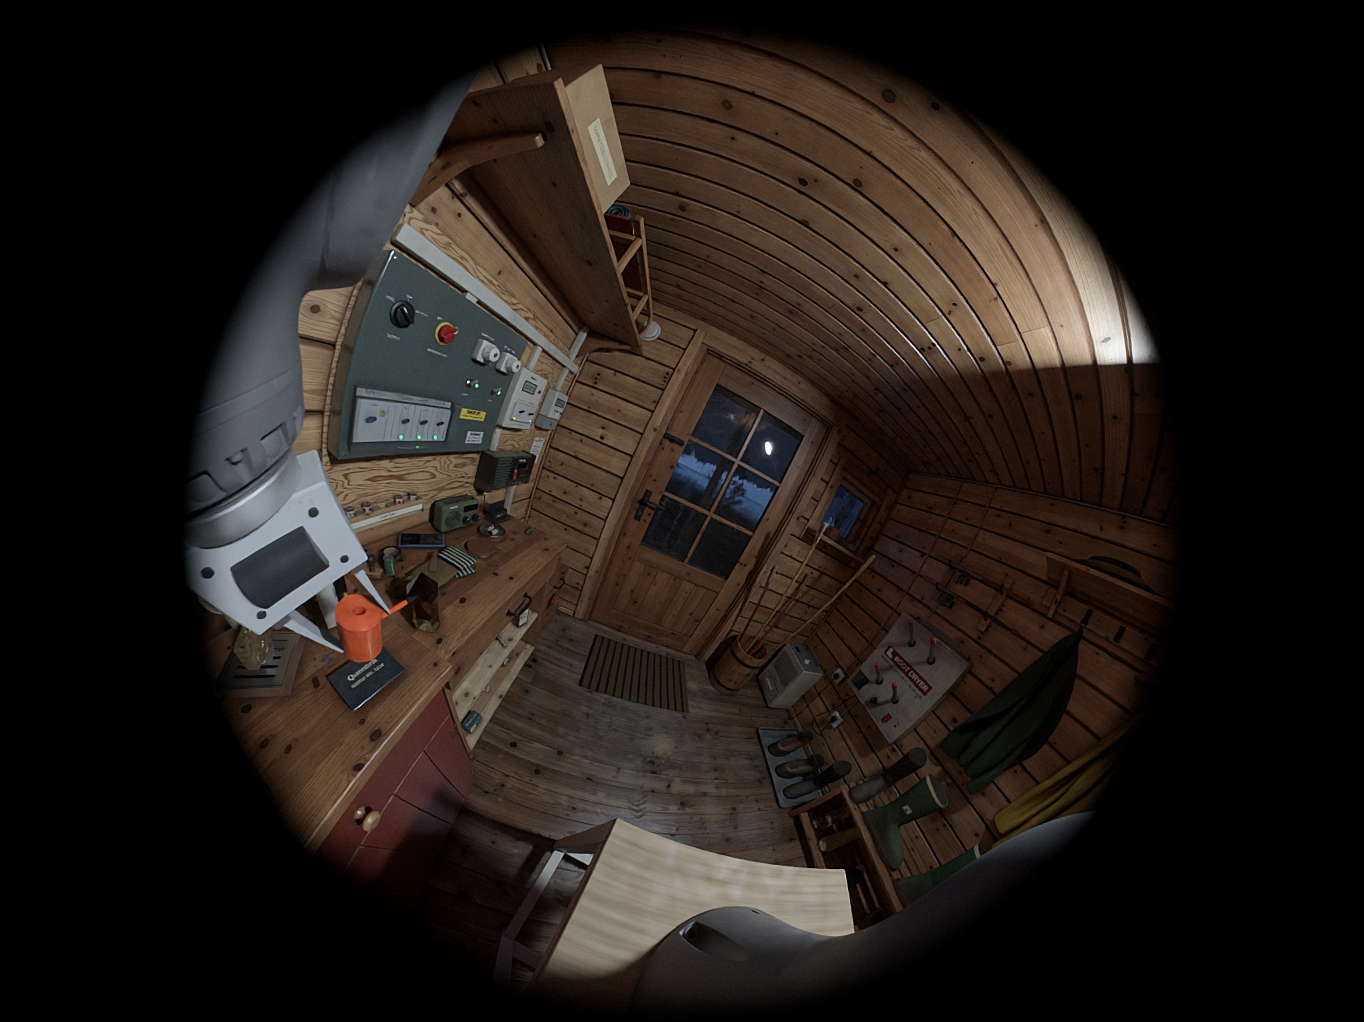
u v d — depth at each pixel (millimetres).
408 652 226
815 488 1388
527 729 735
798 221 338
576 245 366
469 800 351
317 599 120
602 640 1498
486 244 272
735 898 99
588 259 423
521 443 970
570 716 908
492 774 483
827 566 1566
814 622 1711
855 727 980
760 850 511
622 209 390
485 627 476
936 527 1062
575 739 810
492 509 791
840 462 1346
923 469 1219
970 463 784
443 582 424
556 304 666
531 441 1048
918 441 1006
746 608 1621
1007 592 529
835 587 1627
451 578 463
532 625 1055
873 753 782
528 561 727
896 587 1215
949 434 756
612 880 102
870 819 427
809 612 1676
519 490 1155
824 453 1328
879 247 290
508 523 855
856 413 1213
